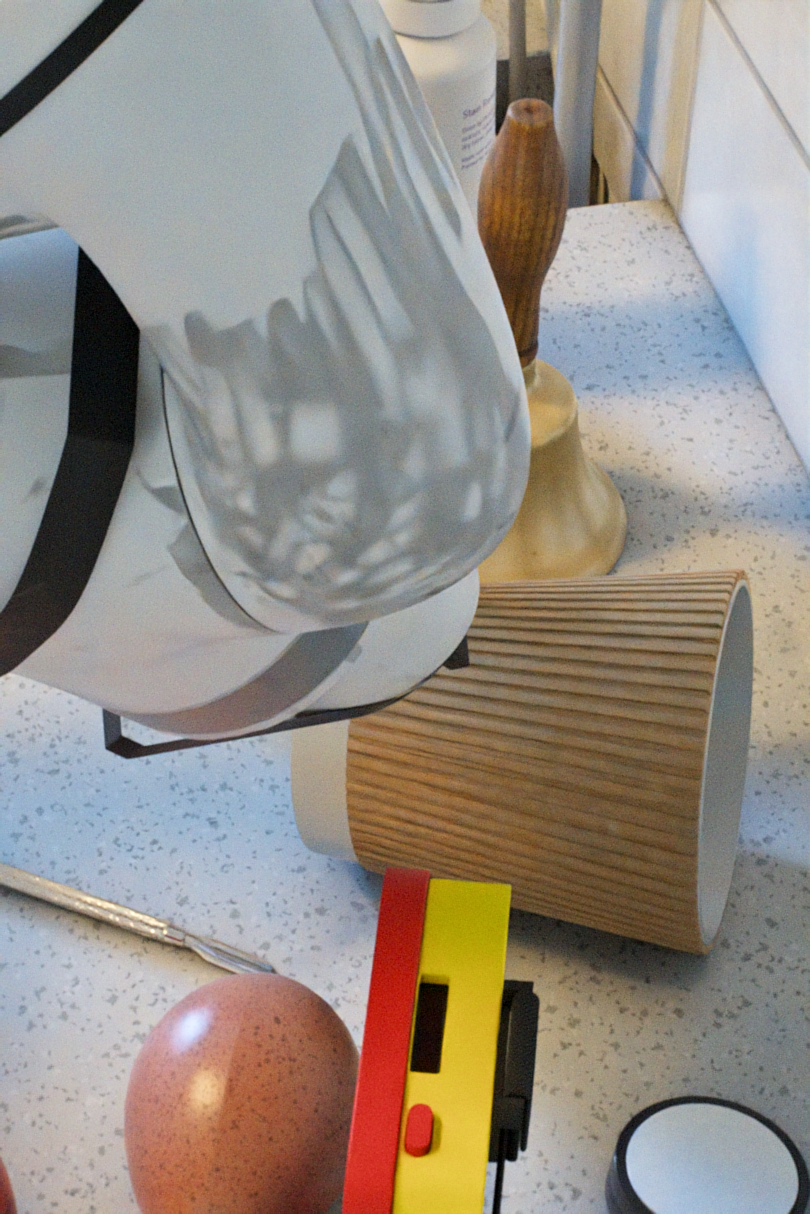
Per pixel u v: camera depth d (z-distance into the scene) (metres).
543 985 0.685
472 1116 0.449
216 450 0.392
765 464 0.833
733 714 0.719
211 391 0.381
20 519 0.408
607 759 0.633
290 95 0.359
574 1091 0.661
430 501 0.406
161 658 0.450
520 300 0.735
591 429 0.842
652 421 0.846
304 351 0.375
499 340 0.421
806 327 0.807
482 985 0.469
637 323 0.882
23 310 0.411
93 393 0.398
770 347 0.845
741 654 0.711
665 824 0.630
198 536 0.408
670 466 0.831
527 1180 0.642
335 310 0.374
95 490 0.400
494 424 0.416
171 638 0.433
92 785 0.728
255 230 0.361
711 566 0.799
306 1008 0.612
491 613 0.662
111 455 0.398
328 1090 0.600
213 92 0.349
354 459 0.391
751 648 0.709
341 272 0.373
